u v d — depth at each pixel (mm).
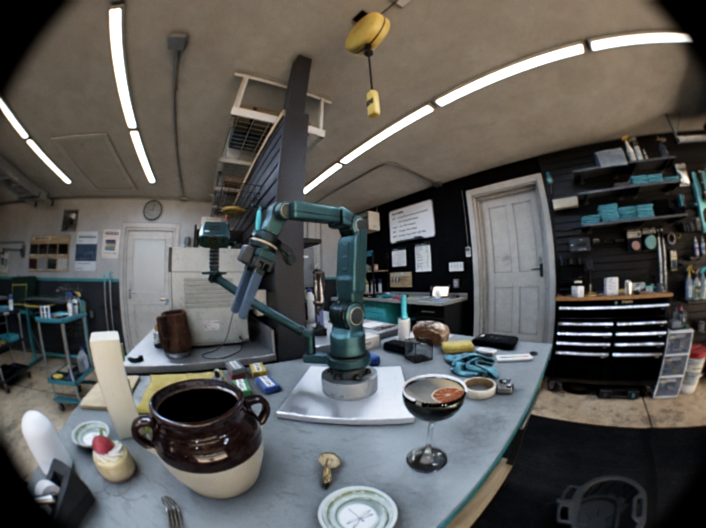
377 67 1058
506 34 618
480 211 2659
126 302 2144
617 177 1159
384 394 506
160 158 1609
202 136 1506
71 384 612
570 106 989
